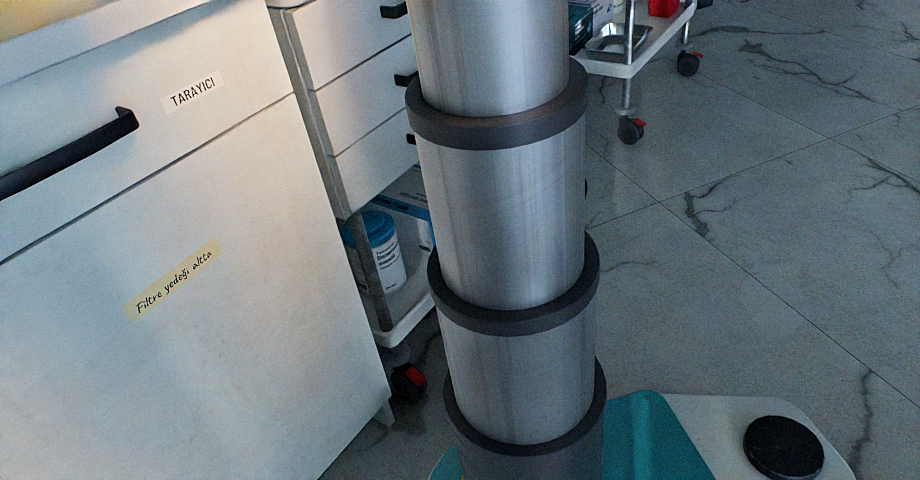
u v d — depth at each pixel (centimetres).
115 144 58.8
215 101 66.3
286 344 86.7
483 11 32.2
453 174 38.7
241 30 66.4
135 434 70.3
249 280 77.6
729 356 123.5
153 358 69.3
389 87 93.9
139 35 57.7
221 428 81.1
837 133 180.4
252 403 84.5
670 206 163.6
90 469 66.9
